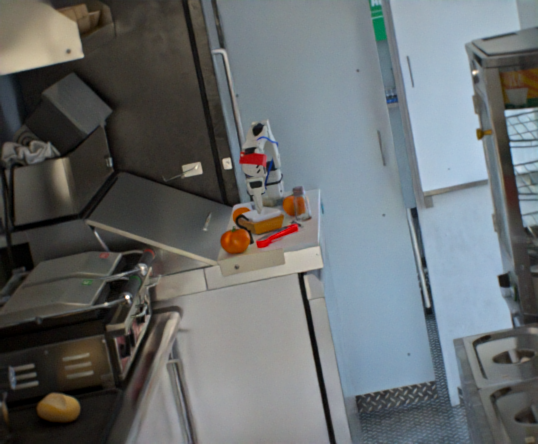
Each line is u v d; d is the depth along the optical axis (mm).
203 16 4459
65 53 3863
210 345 3873
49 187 3830
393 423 5331
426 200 5185
